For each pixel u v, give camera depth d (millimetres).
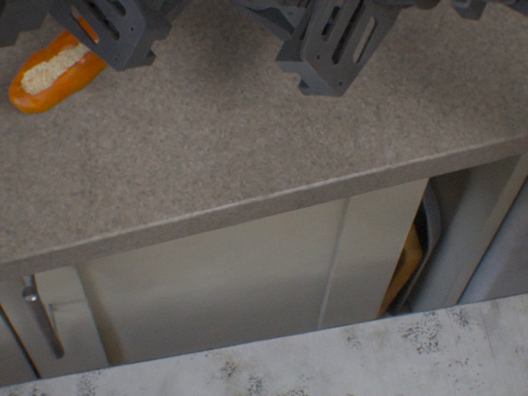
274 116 903
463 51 930
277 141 895
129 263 1061
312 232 1118
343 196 917
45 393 870
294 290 1265
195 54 920
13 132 890
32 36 921
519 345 897
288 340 892
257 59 921
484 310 906
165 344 1315
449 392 881
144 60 739
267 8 749
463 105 912
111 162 884
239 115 902
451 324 901
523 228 1195
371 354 890
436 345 894
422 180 1049
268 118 902
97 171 881
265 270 1180
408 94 914
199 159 887
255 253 1127
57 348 1052
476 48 931
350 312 1371
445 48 930
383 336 895
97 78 909
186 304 1209
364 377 883
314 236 1129
